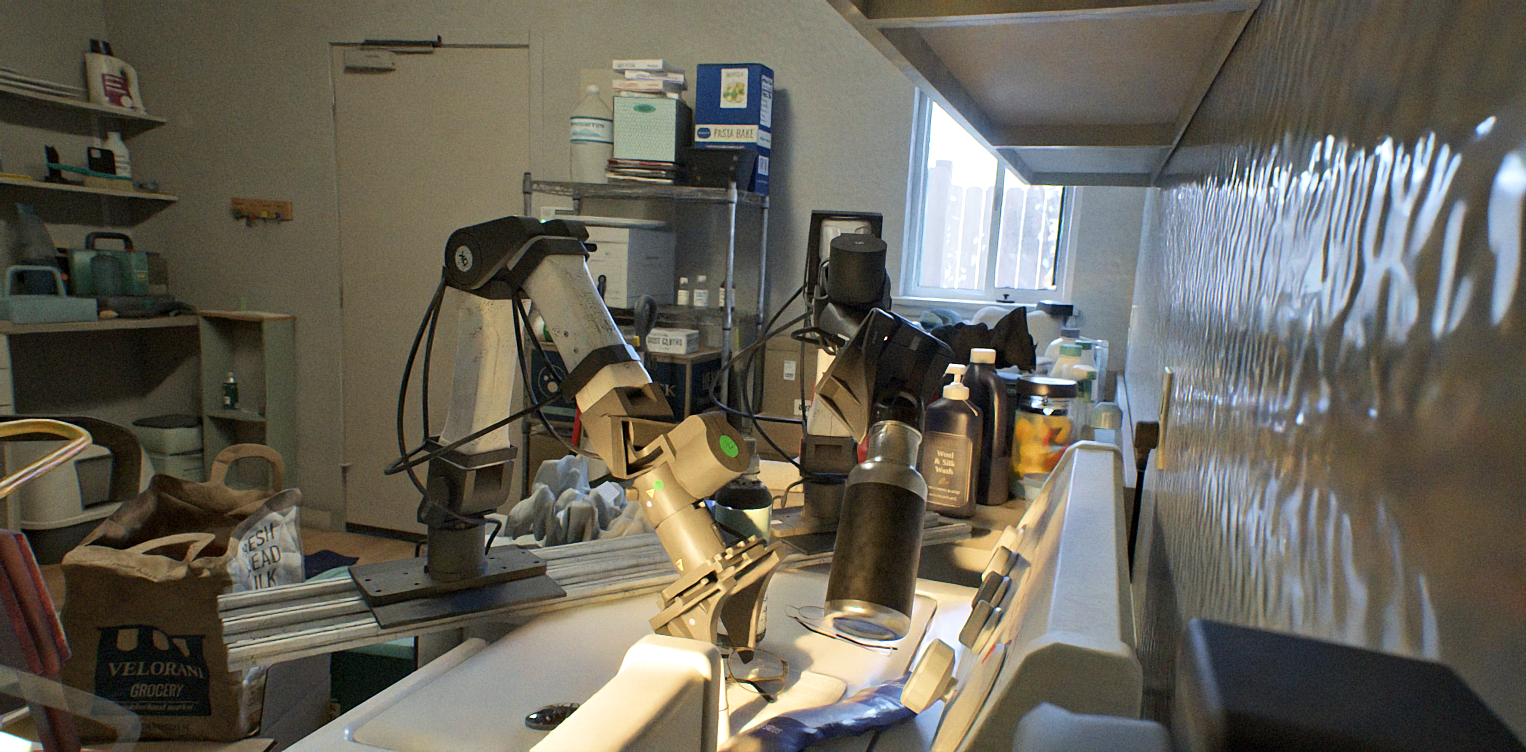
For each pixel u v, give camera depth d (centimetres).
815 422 133.8
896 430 81.6
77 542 385.2
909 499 77.9
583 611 111.6
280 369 416.0
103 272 414.3
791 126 337.3
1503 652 21.2
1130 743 24.0
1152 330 164.3
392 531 419.1
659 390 97.1
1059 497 102.5
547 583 112.6
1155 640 99.7
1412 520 26.6
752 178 322.2
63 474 378.3
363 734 84.2
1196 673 22.6
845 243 94.2
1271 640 24.1
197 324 420.3
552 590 110.4
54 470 376.8
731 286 312.7
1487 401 22.8
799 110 335.6
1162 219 174.9
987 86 128.1
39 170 410.7
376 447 416.4
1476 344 23.8
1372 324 32.1
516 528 152.8
